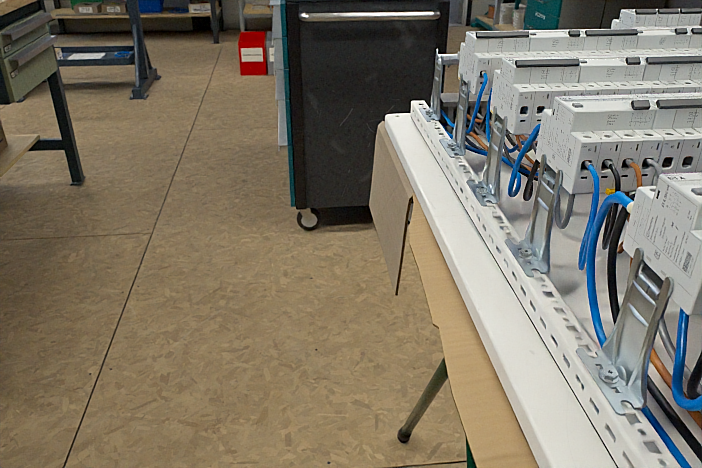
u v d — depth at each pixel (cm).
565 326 50.9
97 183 284.4
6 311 197.1
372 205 116.9
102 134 342.3
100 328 189.5
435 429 154.0
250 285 210.5
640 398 42.8
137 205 264.4
